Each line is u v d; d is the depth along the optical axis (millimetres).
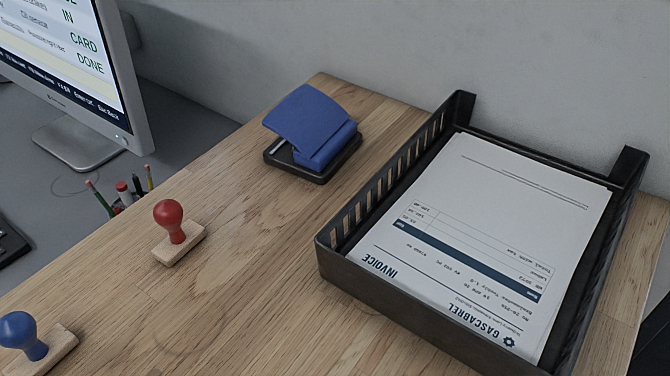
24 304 496
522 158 638
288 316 482
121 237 561
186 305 493
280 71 901
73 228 863
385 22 694
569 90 590
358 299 490
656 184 594
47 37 832
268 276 518
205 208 593
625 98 556
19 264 806
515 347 443
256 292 503
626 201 547
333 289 504
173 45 1072
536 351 441
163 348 458
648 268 519
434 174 616
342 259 456
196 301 496
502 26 594
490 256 519
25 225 870
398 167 645
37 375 430
